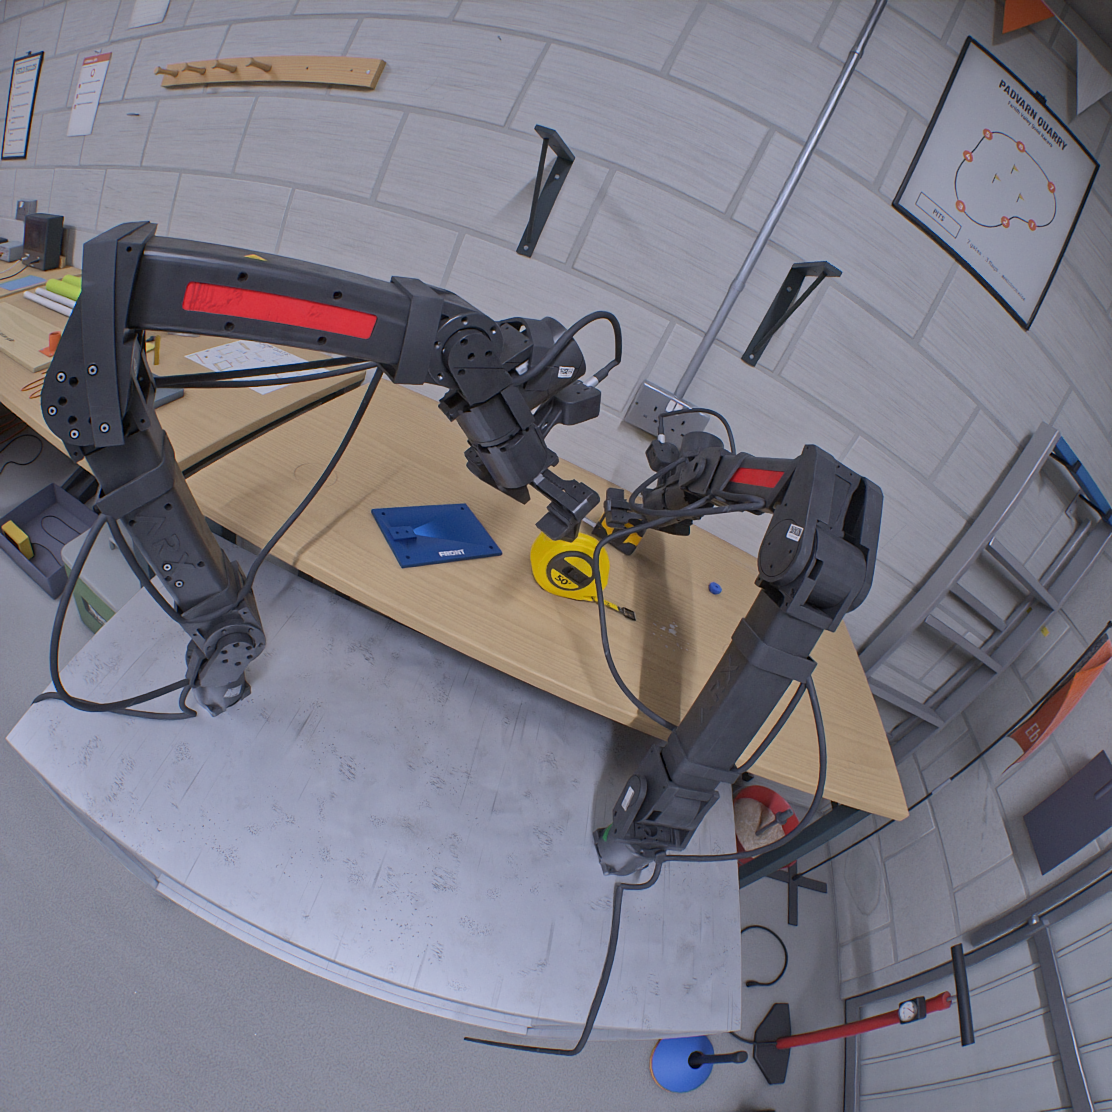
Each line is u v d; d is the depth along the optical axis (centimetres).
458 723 54.7
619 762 58.9
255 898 30.9
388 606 55.4
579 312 88.8
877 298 73.2
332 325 26.5
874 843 122.7
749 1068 72.4
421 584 59.7
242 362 85.2
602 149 70.7
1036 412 72.1
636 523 81.0
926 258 65.6
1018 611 93.8
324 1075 51.2
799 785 58.5
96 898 54.9
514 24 57.2
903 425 84.4
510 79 64.8
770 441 93.8
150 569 62.4
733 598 88.3
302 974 67.1
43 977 34.9
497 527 75.6
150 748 35.7
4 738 63.2
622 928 41.5
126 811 30.0
